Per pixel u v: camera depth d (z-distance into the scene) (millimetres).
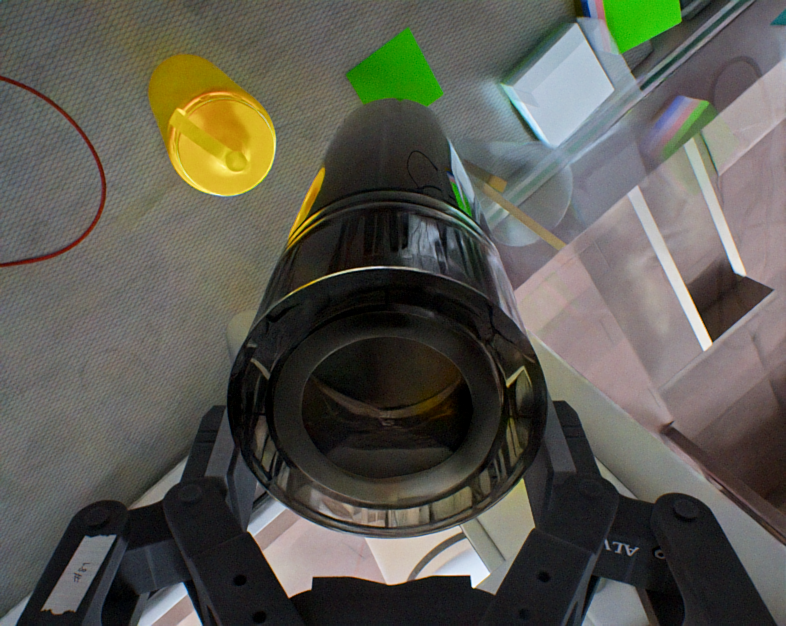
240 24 596
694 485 415
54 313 648
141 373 706
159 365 709
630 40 671
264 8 597
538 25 695
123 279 657
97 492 749
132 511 151
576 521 140
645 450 448
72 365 676
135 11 563
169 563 147
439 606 125
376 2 628
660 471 433
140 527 147
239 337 666
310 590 130
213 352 725
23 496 719
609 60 742
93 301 656
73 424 704
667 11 671
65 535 139
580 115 725
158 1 566
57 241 620
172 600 674
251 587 122
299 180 676
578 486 149
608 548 146
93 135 593
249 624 116
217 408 182
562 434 165
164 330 695
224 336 722
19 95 560
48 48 553
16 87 557
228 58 604
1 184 584
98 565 132
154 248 654
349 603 126
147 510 151
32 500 725
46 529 747
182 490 148
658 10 667
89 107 582
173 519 143
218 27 591
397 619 123
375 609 125
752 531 380
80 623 122
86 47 562
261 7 596
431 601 126
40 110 570
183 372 723
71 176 601
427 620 122
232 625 116
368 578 2120
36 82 560
